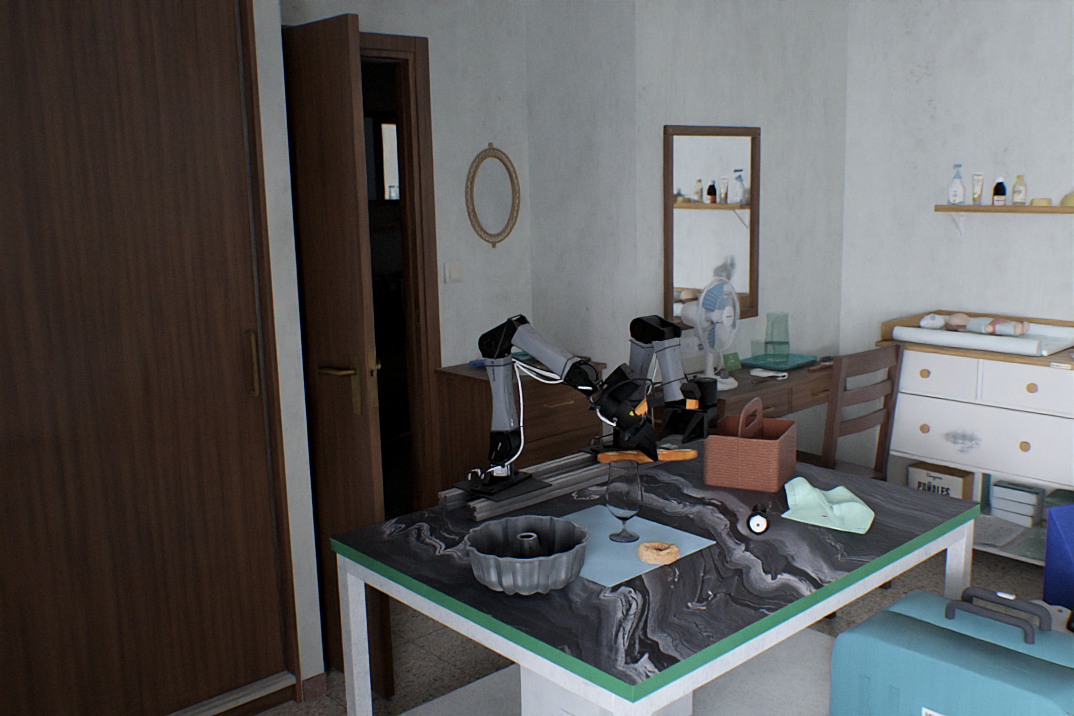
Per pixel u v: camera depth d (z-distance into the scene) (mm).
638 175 3793
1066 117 3999
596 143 3919
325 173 2860
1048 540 3154
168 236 2647
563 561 1992
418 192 3864
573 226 4079
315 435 3108
